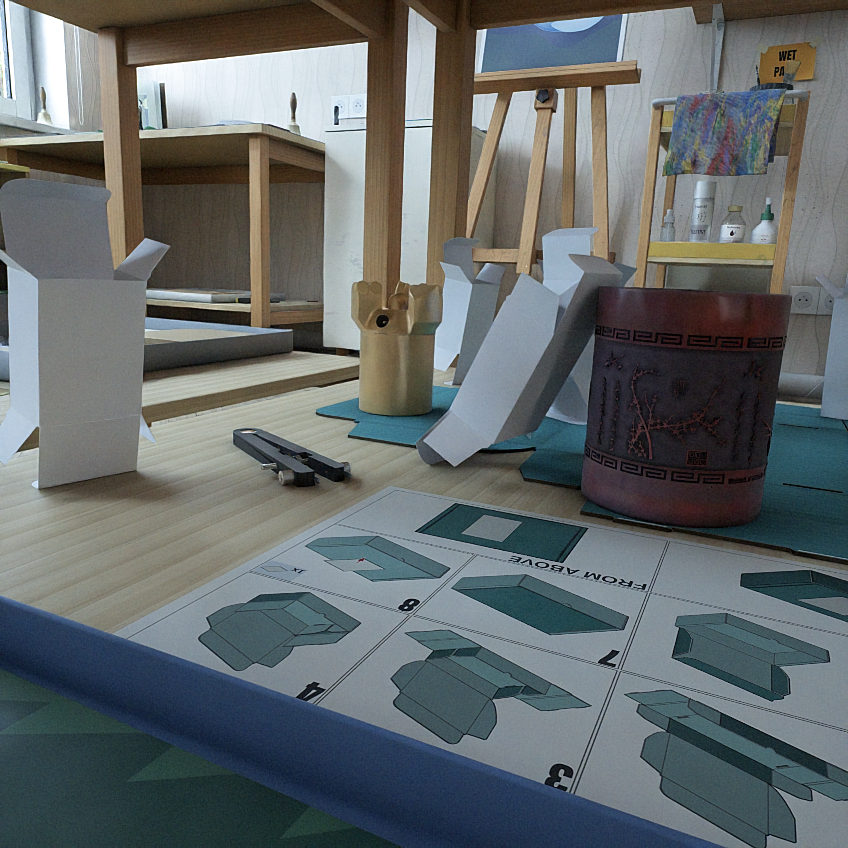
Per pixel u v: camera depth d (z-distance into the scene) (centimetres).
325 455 53.4
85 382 42.7
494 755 20.9
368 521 39.7
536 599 31.0
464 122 100.4
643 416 40.0
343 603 29.9
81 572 31.9
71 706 20.0
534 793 15.4
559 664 25.9
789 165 165.3
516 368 45.6
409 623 28.4
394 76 102.6
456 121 99.4
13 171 256.9
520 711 23.0
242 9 111.8
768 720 23.1
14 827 15.7
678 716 23.1
